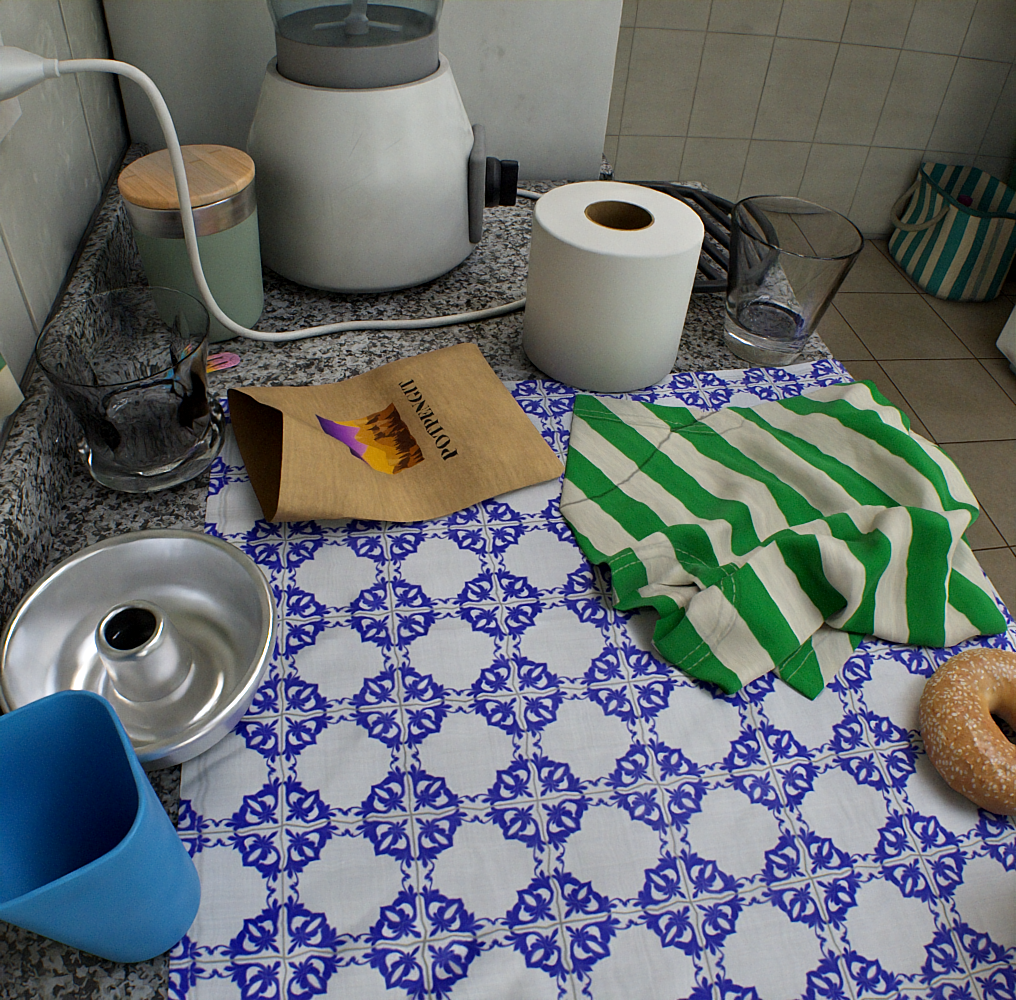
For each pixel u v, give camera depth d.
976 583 0.411
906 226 2.301
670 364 0.539
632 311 0.484
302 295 0.595
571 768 0.352
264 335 0.540
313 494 0.418
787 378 0.553
